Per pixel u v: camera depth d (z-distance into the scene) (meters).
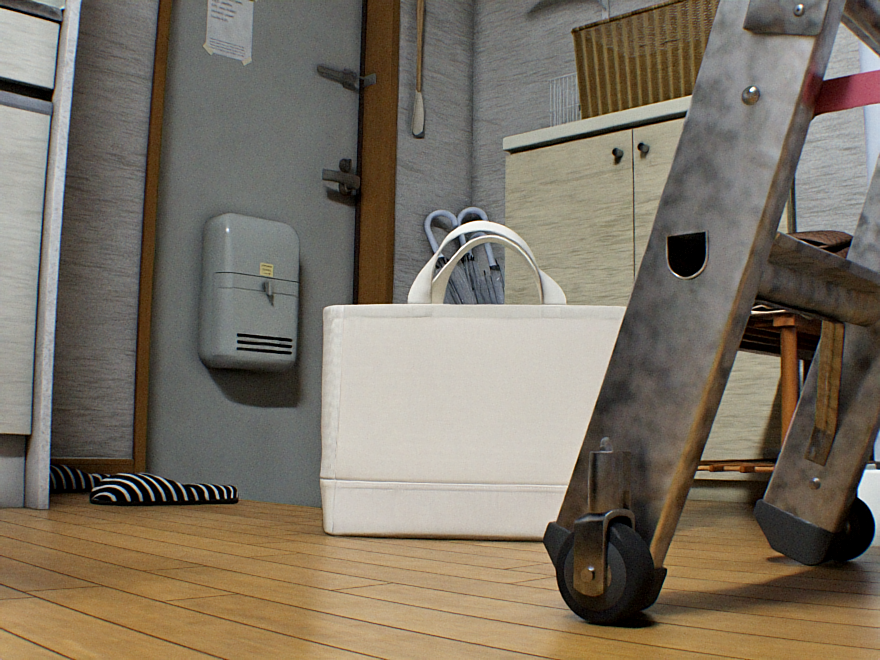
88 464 2.207
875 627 0.697
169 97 2.548
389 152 2.916
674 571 1.024
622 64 2.475
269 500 2.715
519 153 2.612
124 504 1.742
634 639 0.674
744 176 0.723
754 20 0.712
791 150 0.711
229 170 2.675
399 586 0.909
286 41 2.831
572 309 1.339
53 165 1.636
